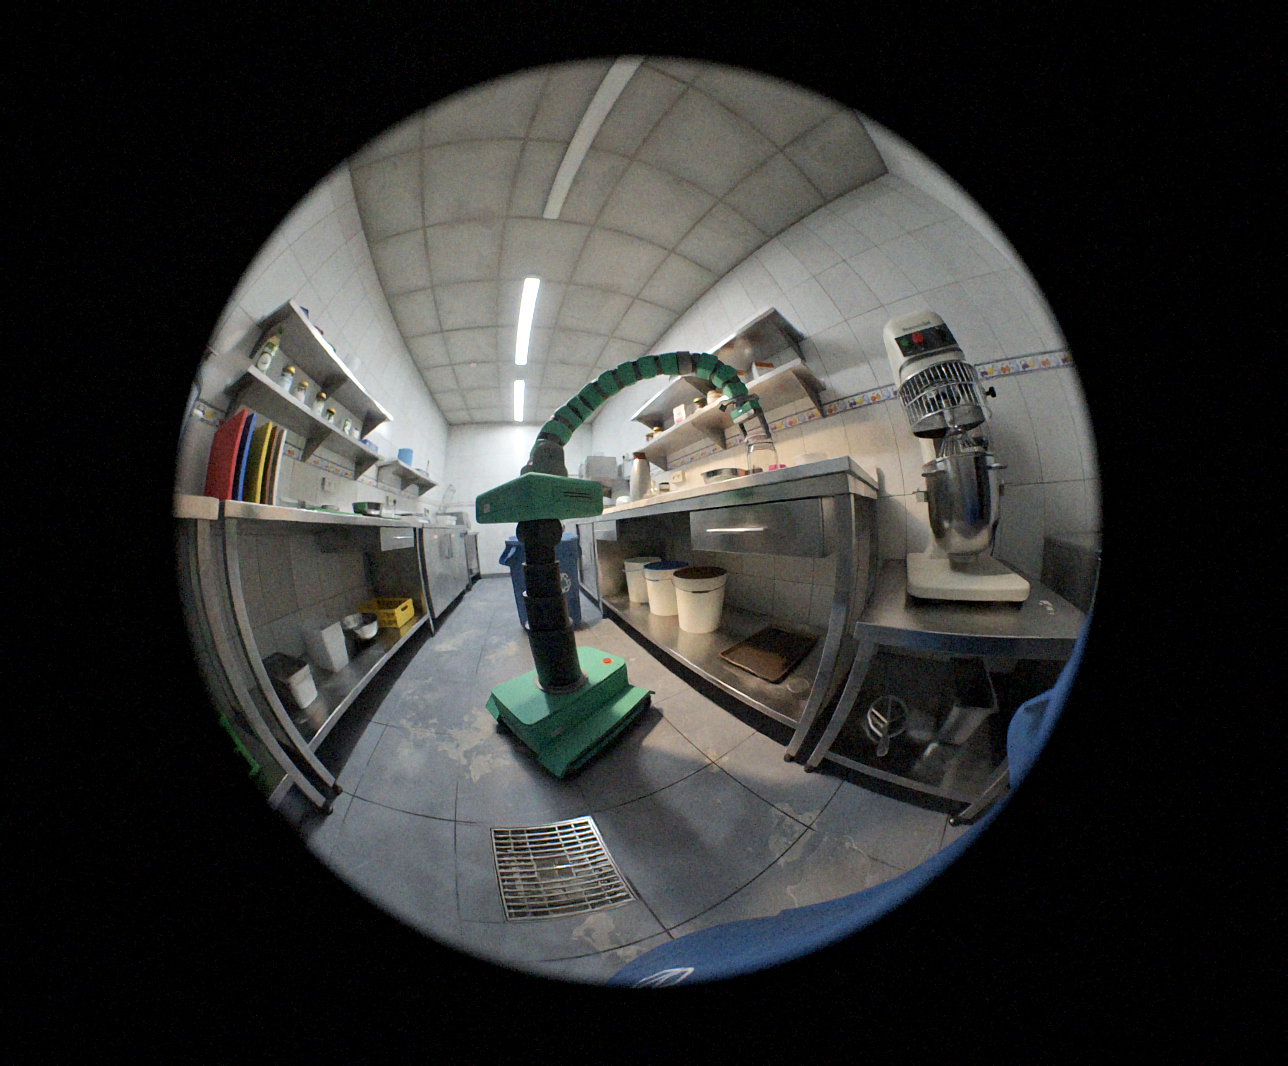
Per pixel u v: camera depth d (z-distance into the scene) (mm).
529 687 611
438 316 957
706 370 647
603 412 3683
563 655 635
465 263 585
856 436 690
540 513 503
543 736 444
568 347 2043
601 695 675
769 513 520
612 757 505
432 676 738
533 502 483
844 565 350
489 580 3281
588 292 1296
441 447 2846
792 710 425
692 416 1303
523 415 3498
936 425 196
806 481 413
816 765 250
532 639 624
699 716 694
